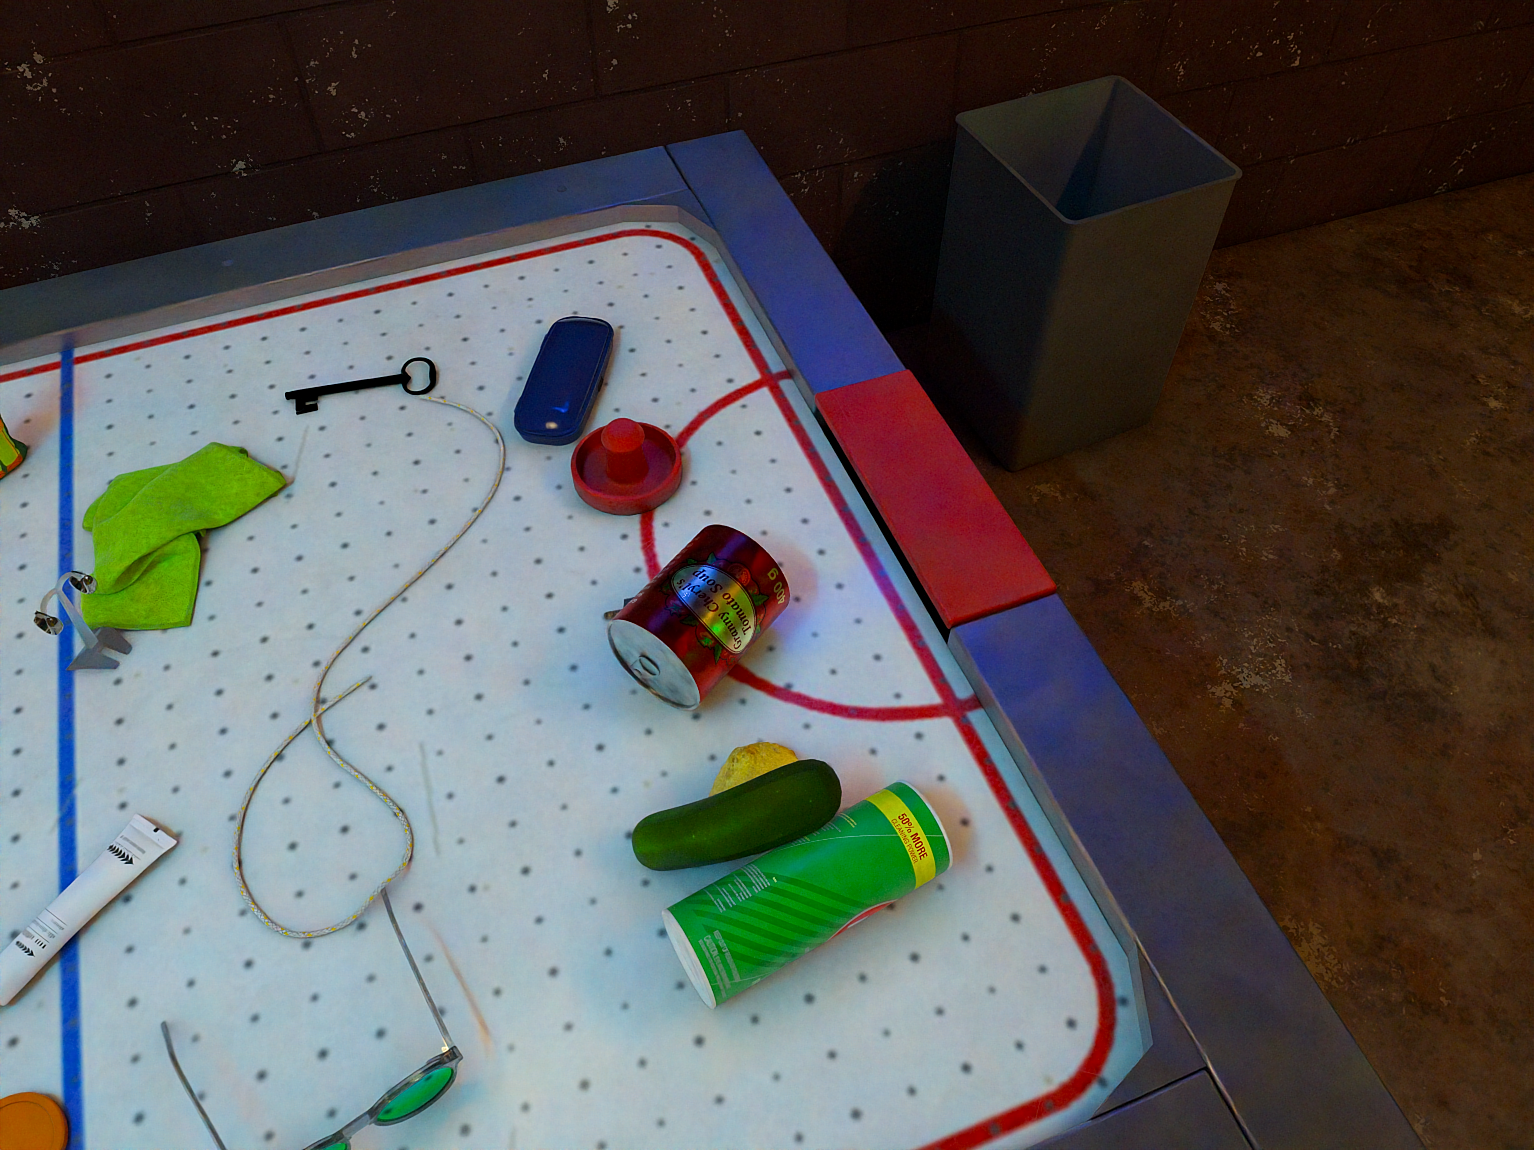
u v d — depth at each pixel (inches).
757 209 47.87
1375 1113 26.03
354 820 31.58
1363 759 67.30
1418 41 88.09
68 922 28.92
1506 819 64.83
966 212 74.99
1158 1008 27.60
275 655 34.98
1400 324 91.98
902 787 29.65
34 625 35.65
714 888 28.04
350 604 36.19
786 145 74.70
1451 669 71.24
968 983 28.83
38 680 34.37
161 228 63.65
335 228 47.10
